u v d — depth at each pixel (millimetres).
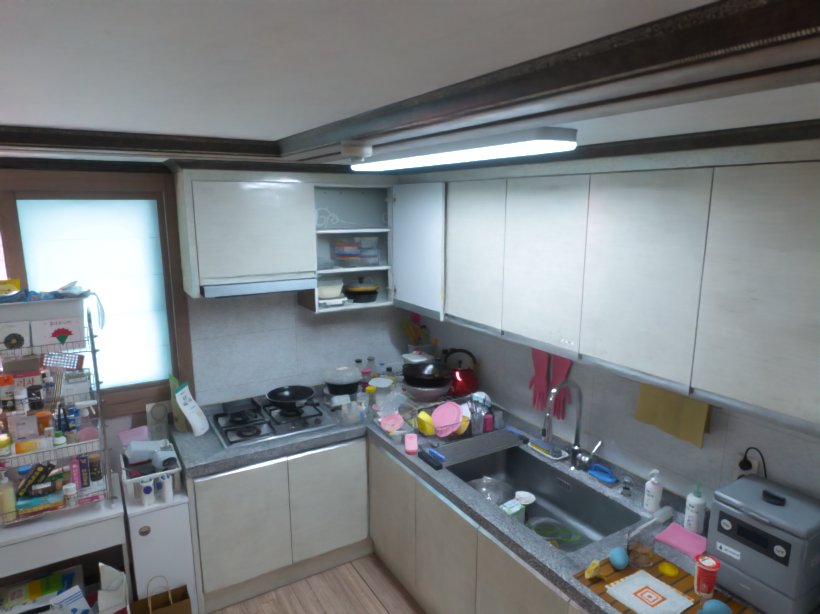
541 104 1034
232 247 2665
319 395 3379
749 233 1490
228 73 1051
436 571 2467
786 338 1437
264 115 1558
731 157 1510
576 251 2022
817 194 1342
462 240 2624
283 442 2715
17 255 2487
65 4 684
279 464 2714
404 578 2879
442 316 2789
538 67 950
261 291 2748
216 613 2716
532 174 2176
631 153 1773
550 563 1803
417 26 772
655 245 1740
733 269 1537
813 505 1576
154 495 2433
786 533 1494
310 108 1443
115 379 2801
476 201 2500
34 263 2536
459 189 2602
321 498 2875
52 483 2286
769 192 1436
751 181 1471
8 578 2686
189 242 2558
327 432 2834
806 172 1358
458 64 984
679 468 2090
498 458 2769
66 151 2002
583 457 2383
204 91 1221
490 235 2440
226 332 3031
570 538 2276
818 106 1122
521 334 2331
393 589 2887
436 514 2414
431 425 2636
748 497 1620
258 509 2697
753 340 1510
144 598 2436
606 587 1685
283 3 682
